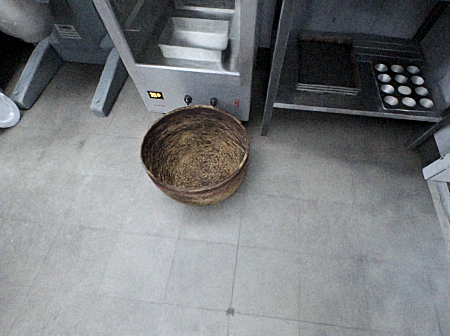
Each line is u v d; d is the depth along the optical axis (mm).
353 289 849
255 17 653
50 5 943
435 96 988
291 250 910
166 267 874
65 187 1020
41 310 804
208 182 1035
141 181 1040
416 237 940
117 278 854
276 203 1000
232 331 784
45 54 1270
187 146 1086
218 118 960
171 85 930
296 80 966
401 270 881
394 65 1033
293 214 978
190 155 1098
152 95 993
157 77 889
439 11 1036
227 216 970
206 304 820
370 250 914
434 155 1035
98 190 1016
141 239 921
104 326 785
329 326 795
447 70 1020
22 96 1175
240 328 788
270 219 967
